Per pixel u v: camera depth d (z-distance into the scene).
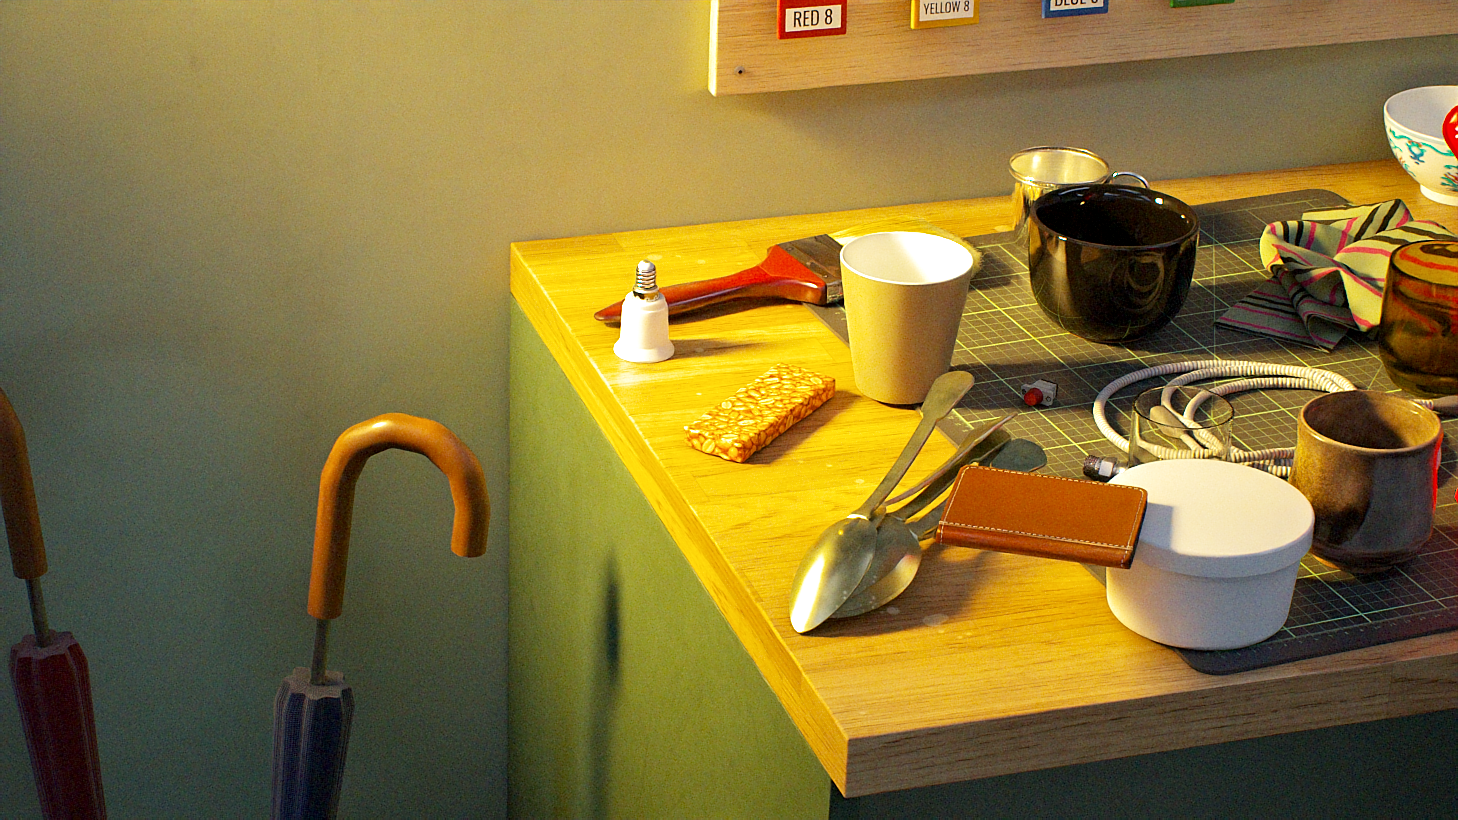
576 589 2.402
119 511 2.472
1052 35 2.521
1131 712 1.935
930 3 2.460
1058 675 1.951
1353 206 2.522
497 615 2.604
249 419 2.473
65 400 2.423
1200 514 1.972
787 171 2.521
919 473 2.169
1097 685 1.943
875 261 2.269
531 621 2.536
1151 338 2.354
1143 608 1.973
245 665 2.556
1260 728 1.968
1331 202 2.581
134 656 2.525
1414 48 2.641
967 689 1.934
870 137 2.530
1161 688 1.942
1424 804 2.964
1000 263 2.460
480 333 2.500
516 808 2.646
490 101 2.427
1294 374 2.289
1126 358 2.324
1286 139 2.640
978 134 2.557
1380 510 2.027
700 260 2.455
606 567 2.320
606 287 2.408
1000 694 1.931
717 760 2.122
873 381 2.243
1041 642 1.984
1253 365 2.301
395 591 2.568
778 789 2.011
